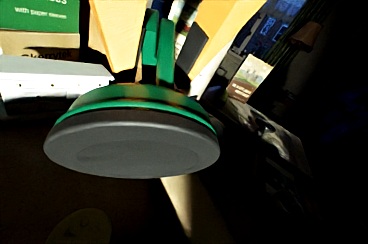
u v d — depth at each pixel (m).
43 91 0.179
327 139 3.012
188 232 0.142
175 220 0.150
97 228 0.136
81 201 0.152
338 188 1.554
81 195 0.156
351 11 2.069
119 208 0.161
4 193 0.133
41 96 0.181
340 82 5.439
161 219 0.171
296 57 2.517
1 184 0.136
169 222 0.157
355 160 2.009
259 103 3.022
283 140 0.557
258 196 0.268
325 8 2.073
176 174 0.069
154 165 0.059
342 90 5.352
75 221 0.135
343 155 2.230
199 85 0.354
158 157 0.051
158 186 0.182
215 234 0.146
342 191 1.493
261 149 0.482
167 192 0.168
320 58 2.364
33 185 0.145
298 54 2.493
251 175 0.285
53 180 0.155
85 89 0.213
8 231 0.117
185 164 0.057
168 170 0.064
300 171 0.424
